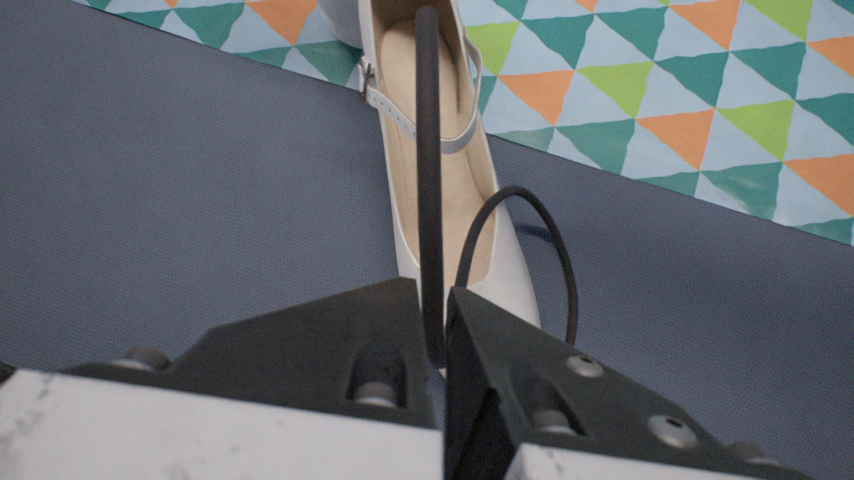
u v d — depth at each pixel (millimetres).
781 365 258
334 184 295
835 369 257
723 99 303
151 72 322
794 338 262
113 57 326
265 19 330
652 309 268
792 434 249
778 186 286
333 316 78
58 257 288
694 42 315
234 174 299
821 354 259
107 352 271
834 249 275
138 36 331
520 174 294
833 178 286
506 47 318
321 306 81
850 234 276
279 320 72
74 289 282
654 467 51
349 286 277
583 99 305
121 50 328
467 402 76
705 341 263
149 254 286
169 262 285
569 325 263
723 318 266
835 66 307
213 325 273
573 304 265
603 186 290
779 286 270
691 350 262
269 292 278
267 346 62
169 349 270
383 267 280
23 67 326
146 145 307
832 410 251
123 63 325
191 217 292
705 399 255
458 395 83
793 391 254
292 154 302
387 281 106
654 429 61
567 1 327
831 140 293
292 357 61
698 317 267
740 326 264
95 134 310
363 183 295
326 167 299
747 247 277
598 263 277
